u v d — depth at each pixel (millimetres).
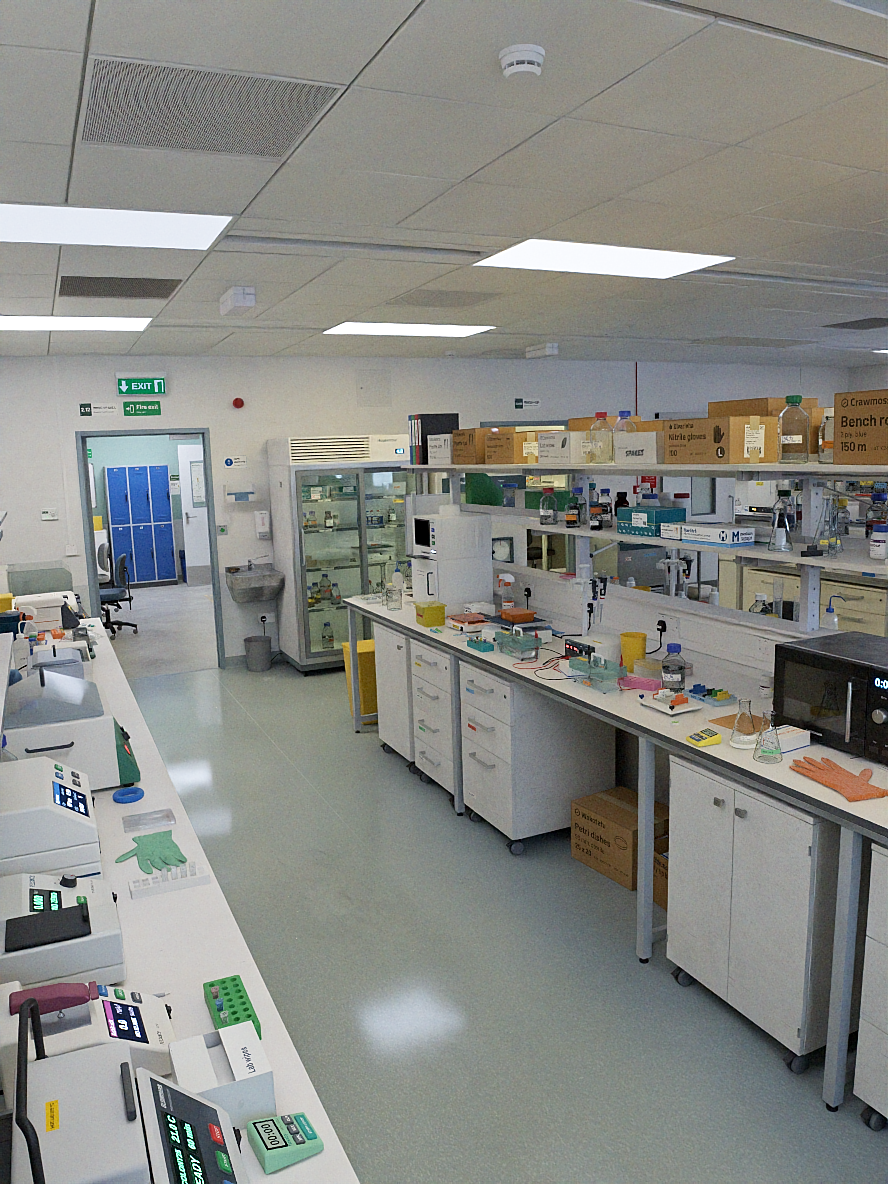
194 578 12915
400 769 5136
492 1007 2879
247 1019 1395
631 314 5884
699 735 2721
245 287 4467
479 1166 2208
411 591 5952
